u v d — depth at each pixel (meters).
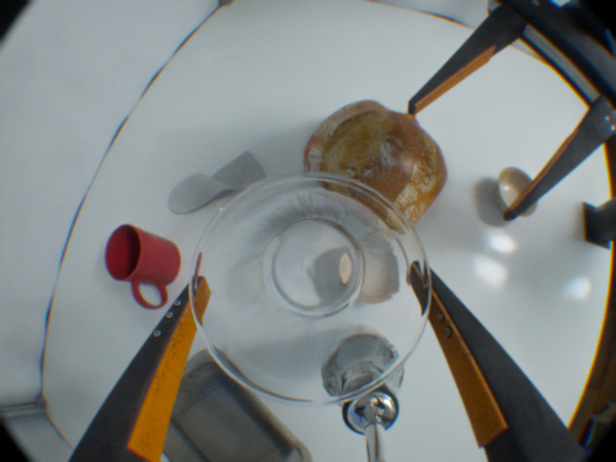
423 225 0.365
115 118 0.493
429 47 0.451
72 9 0.241
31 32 0.186
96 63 0.369
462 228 0.355
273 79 0.472
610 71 0.068
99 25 0.325
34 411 0.314
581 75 0.087
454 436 0.277
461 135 0.391
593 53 0.073
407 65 0.442
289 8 0.544
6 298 0.299
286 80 0.466
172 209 0.426
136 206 0.444
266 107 0.454
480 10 0.397
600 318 0.267
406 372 0.318
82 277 0.428
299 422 0.318
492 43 0.104
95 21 0.310
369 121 0.311
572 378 0.254
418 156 0.296
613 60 0.066
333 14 0.514
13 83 0.208
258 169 0.420
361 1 0.521
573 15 0.076
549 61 0.109
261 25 0.534
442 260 0.349
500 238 0.342
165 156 0.462
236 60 0.506
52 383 0.378
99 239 0.442
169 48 0.537
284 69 0.476
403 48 0.456
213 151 0.446
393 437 0.293
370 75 0.445
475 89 0.411
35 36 0.200
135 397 0.050
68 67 0.311
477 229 0.351
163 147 0.469
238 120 0.456
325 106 0.437
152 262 0.331
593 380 0.814
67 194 0.433
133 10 0.373
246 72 0.489
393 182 0.296
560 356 0.273
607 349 0.839
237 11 0.575
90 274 0.426
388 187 0.298
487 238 0.345
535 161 0.360
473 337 0.062
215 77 0.500
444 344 0.072
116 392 0.051
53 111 0.326
